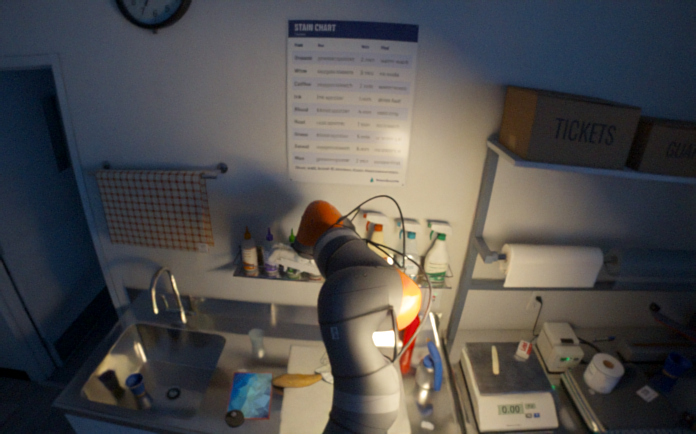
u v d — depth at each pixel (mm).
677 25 967
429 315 1517
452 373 1335
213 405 1154
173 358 1571
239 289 1533
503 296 1475
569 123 904
